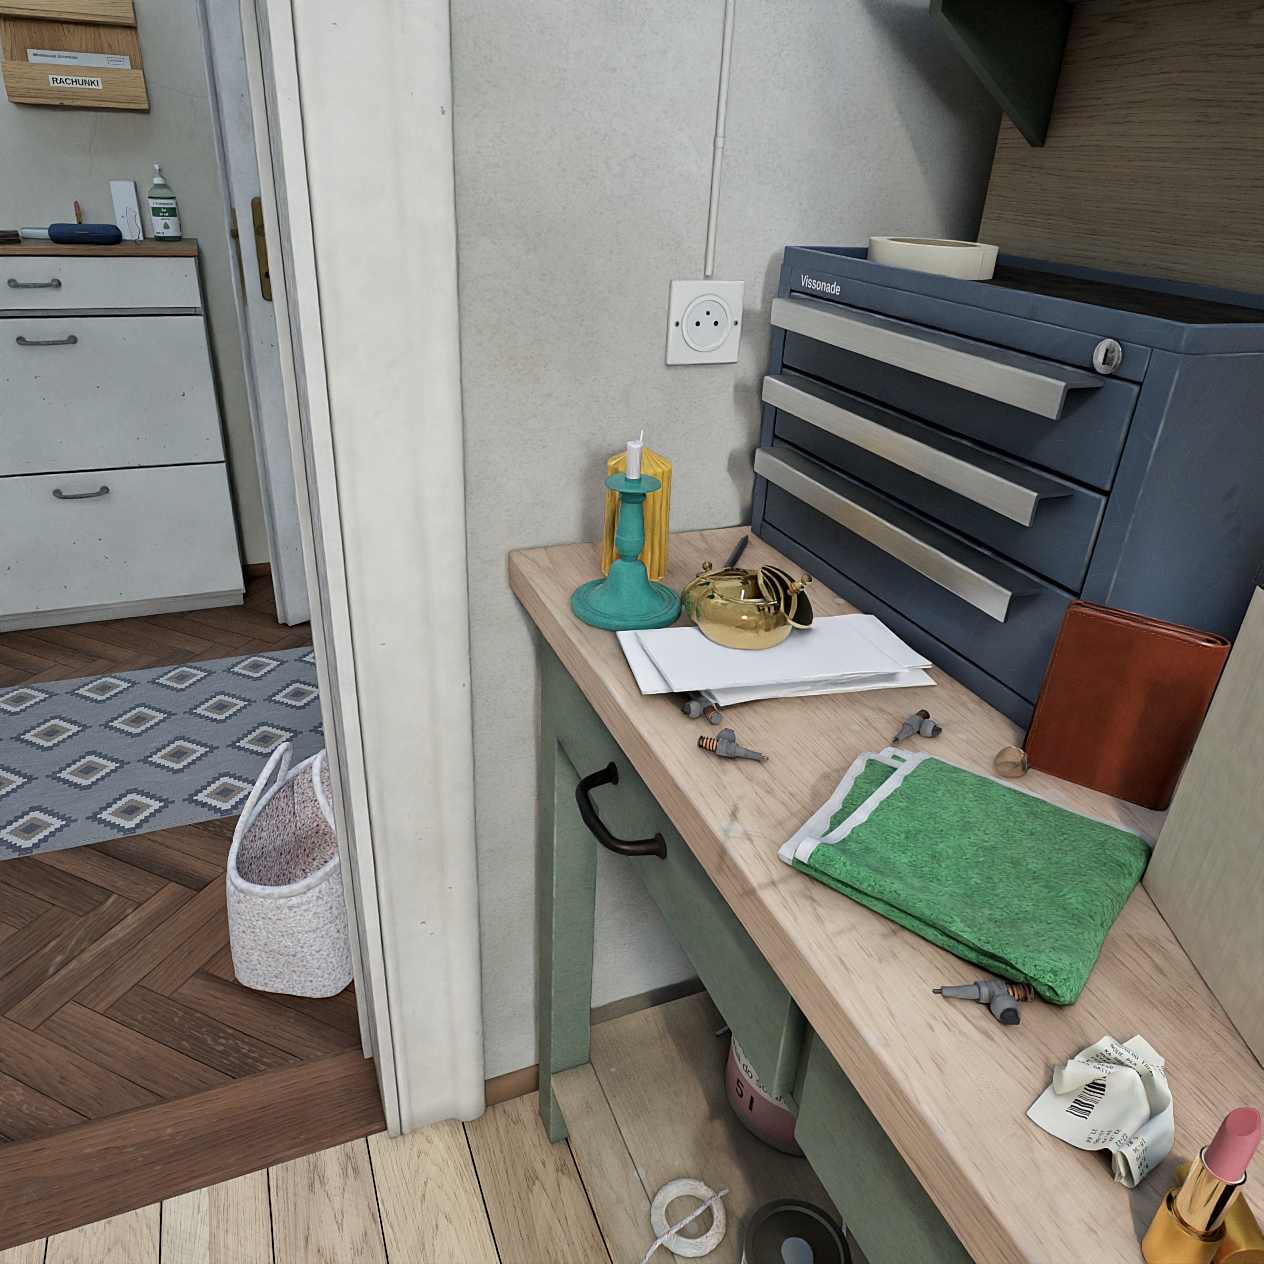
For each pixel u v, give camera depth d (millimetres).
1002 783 611
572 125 834
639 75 837
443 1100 1316
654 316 942
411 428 881
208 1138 1286
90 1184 1220
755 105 888
